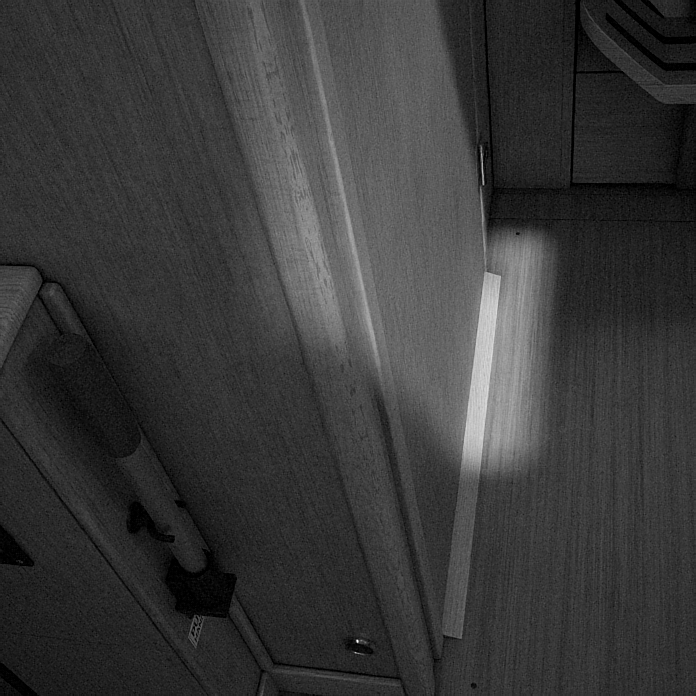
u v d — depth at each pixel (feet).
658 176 5.296
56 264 2.054
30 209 1.930
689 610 3.902
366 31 2.156
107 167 1.800
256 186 1.748
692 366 4.621
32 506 2.346
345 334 2.084
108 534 2.463
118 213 1.894
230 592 2.908
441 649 3.918
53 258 2.040
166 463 2.660
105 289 2.093
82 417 2.151
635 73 4.375
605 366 4.694
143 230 1.921
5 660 3.389
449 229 3.665
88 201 1.882
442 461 3.759
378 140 2.333
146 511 2.592
